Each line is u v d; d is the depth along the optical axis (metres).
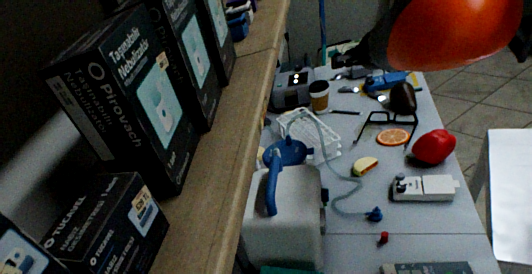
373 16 2.429
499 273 0.557
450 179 0.692
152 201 0.272
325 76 1.237
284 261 0.666
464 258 0.596
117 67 0.240
